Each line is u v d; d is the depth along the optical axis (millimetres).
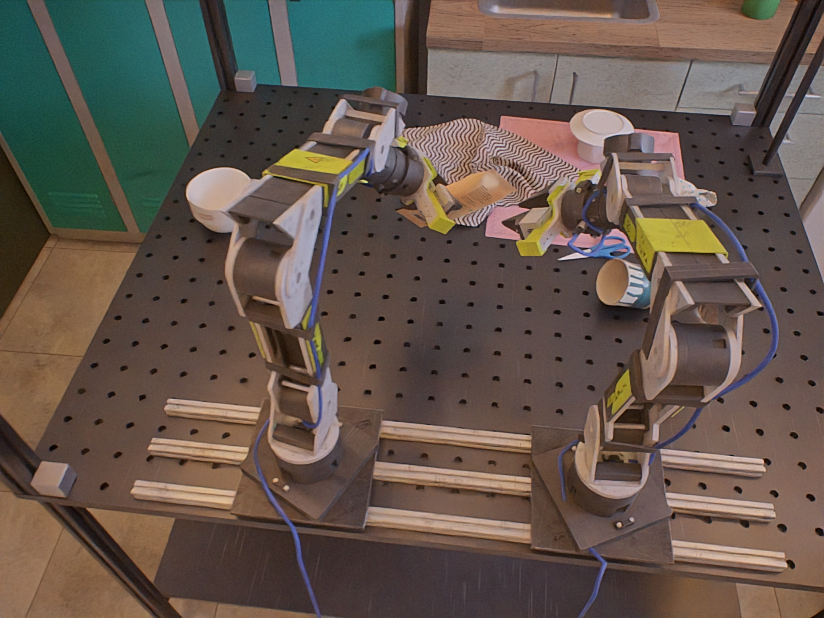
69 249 2432
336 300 1221
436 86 1740
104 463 1020
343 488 956
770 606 1663
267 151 1489
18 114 2023
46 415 2003
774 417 1069
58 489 964
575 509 931
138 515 1810
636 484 875
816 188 1891
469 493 989
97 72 1888
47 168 2176
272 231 1332
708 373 612
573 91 1673
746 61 1595
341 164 745
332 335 1171
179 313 1202
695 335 614
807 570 919
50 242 2454
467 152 1481
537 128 1539
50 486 959
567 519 922
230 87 1624
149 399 1090
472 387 1104
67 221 2355
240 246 674
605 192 845
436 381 1112
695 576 930
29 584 1698
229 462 1014
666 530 927
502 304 1214
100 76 1897
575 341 1163
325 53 1784
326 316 1197
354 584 1475
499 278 1254
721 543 943
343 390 1101
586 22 1656
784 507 976
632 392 702
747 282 618
